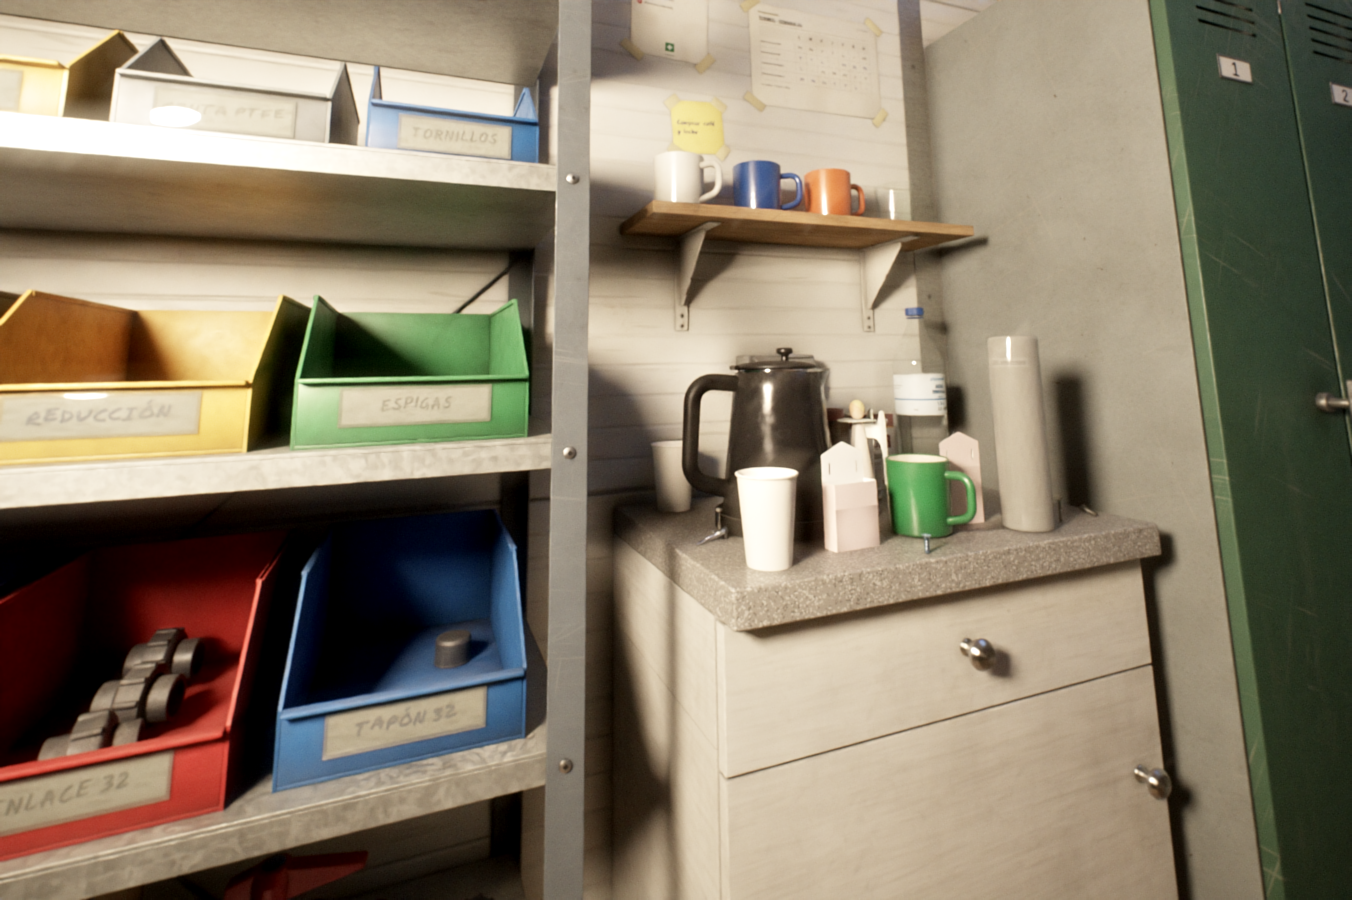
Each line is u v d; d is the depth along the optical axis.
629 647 0.953
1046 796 0.794
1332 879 0.843
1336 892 0.842
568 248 0.689
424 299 1.004
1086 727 0.832
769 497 0.719
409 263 1.004
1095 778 0.825
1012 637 0.810
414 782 0.573
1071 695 0.831
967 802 0.753
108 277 0.865
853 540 0.791
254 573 0.833
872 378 1.285
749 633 0.687
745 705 0.674
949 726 0.759
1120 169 1.034
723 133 1.242
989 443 1.247
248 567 0.831
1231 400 0.908
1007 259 1.227
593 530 1.047
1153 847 0.844
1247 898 0.838
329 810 0.548
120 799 0.515
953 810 0.745
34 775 0.498
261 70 0.968
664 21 1.228
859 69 1.385
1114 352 1.030
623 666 0.976
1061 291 1.121
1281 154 1.043
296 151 0.611
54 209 0.740
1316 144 1.086
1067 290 1.110
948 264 1.365
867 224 1.113
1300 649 0.885
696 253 1.098
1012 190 1.224
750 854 0.654
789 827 0.672
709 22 1.266
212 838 0.518
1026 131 1.201
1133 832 0.835
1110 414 1.032
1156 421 0.967
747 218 1.029
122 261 0.873
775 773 0.675
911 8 1.465
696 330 1.163
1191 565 0.915
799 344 1.236
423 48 0.971
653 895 0.821
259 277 0.928
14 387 0.529
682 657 0.769
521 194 0.709
